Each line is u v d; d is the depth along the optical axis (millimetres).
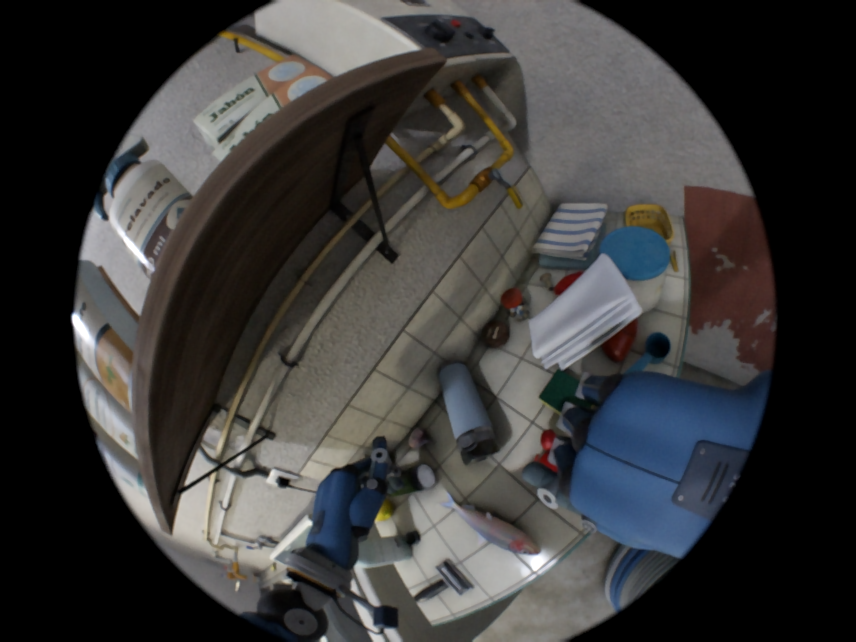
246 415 313
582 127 282
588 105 212
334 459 434
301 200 158
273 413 347
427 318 466
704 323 298
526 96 299
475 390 423
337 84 58
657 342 217
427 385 516
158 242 51
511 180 505
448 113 267
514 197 328
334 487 211
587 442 87
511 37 138
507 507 254
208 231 58
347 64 166
